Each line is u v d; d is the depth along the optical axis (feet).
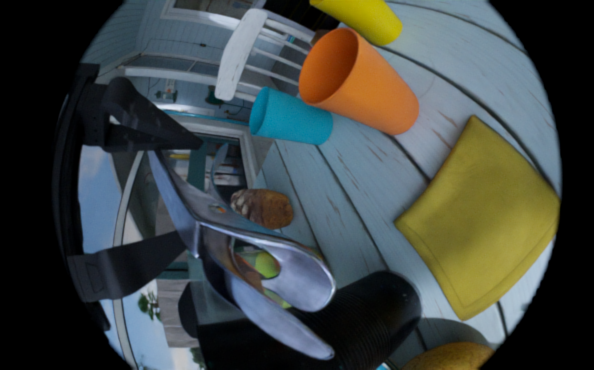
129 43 3.450
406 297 0.431
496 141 0.287
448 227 0.426
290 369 0.194
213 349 0.190
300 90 0.485
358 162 0.769
